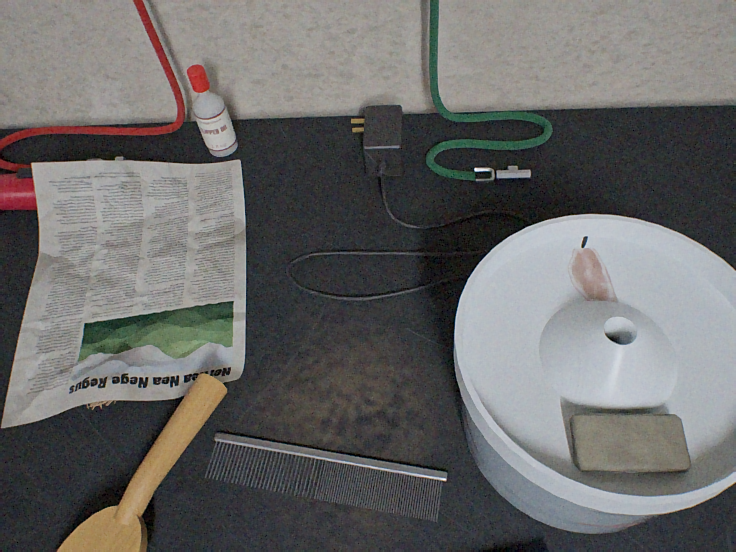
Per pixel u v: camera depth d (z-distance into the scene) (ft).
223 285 1.916
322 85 2.370
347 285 1.885
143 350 1.793
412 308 1.821
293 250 1.978
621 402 1.228
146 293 1.919
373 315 1.817
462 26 2.135
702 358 1.294
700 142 2.113
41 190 2.039
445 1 2.059
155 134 2.330
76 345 1.830
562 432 1.226
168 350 1.793
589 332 1.250
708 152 2.084
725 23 2.078
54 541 1.514
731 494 1.457
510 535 1.445
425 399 1.656
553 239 1.476
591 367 1.235
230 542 1.483
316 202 2.087
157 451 1.492
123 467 1.610
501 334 1.359
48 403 1.716
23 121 2.578
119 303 1.905
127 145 2.326
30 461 1.638
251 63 2.297
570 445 1.208
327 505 1.517
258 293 1.893
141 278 1.954
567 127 2.202
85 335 1.848
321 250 1.969
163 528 1.514
